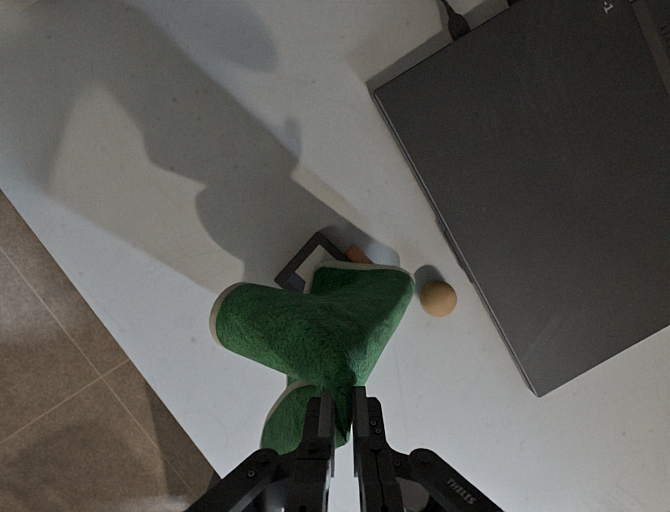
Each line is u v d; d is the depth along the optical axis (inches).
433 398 15.78
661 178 14.06
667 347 16.70
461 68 13.22
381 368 15.39
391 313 10.30
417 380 15.61
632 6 13.49
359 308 9.57
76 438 42.42
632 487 17.34
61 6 12.69
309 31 13.62
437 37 14.13
